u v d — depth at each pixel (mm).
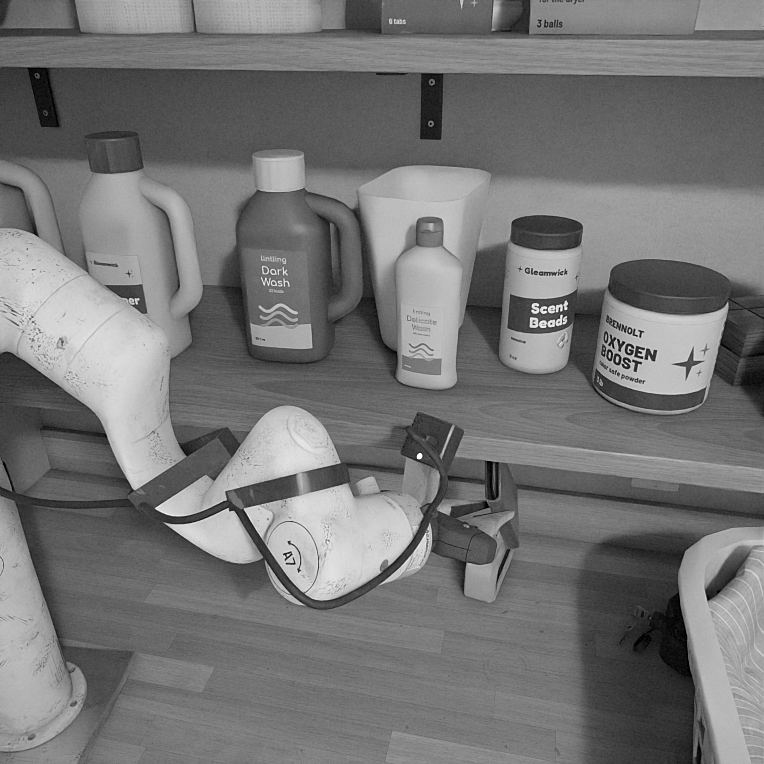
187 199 1040
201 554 1133
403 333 770
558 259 754
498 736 848
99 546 1150
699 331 690
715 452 678
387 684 914
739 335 775
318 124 947
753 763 566
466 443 709
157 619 1012
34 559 1123
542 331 793
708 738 673
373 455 1187
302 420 548
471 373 827
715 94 832
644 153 878
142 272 792
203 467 555
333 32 751
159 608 1031
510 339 817
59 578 1086
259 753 829
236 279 1085
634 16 644
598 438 701
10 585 740
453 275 724
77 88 996
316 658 951
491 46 590
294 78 926
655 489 1097
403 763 818
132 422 544
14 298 504
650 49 566
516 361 822
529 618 1012
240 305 1019
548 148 899
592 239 941
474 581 1012
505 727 858
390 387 797
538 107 879
